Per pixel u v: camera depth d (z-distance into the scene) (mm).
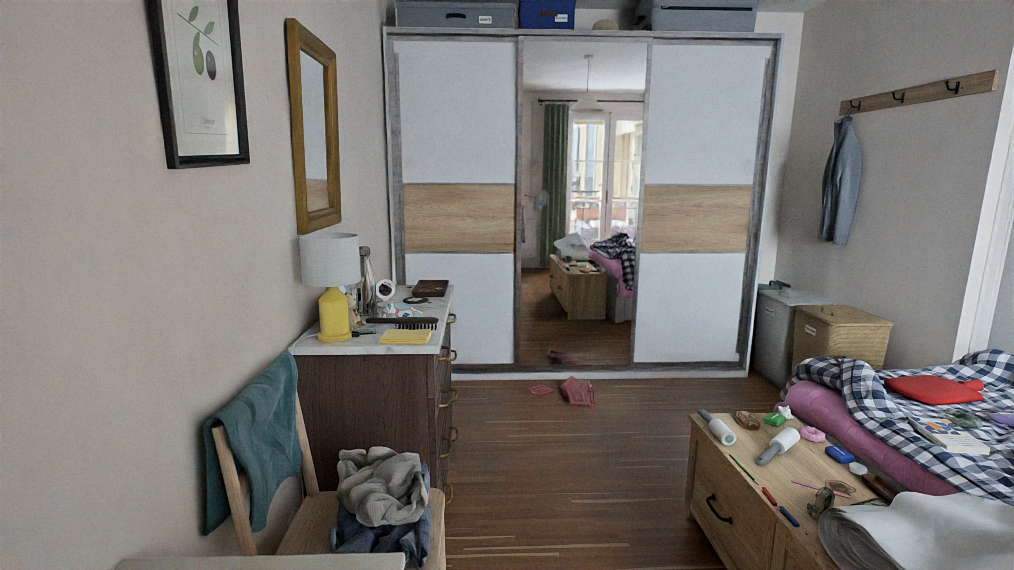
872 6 3066
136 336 884
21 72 663
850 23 3248
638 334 3539
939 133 2622
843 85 3313
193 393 1058
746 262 3459
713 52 3183
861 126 3158
